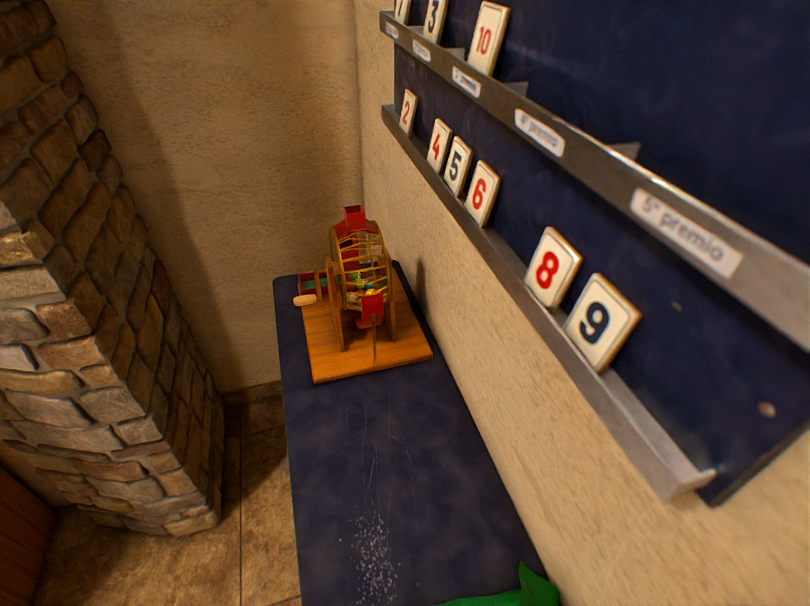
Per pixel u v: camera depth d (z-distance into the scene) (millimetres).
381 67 889
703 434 263
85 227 866
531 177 398
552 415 459
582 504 432
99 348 863
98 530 1439
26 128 747
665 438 288
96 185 977
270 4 993
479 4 435
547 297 377
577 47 310
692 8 224
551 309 374
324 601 509
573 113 327
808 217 190
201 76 1044
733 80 210
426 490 613
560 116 342
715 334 243
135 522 1357
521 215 427
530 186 402
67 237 804
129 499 1247
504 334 539
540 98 363
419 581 527
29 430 1033
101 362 896
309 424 690
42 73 820
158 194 1191
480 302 596
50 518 1430
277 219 1342
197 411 1410
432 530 572
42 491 1415
